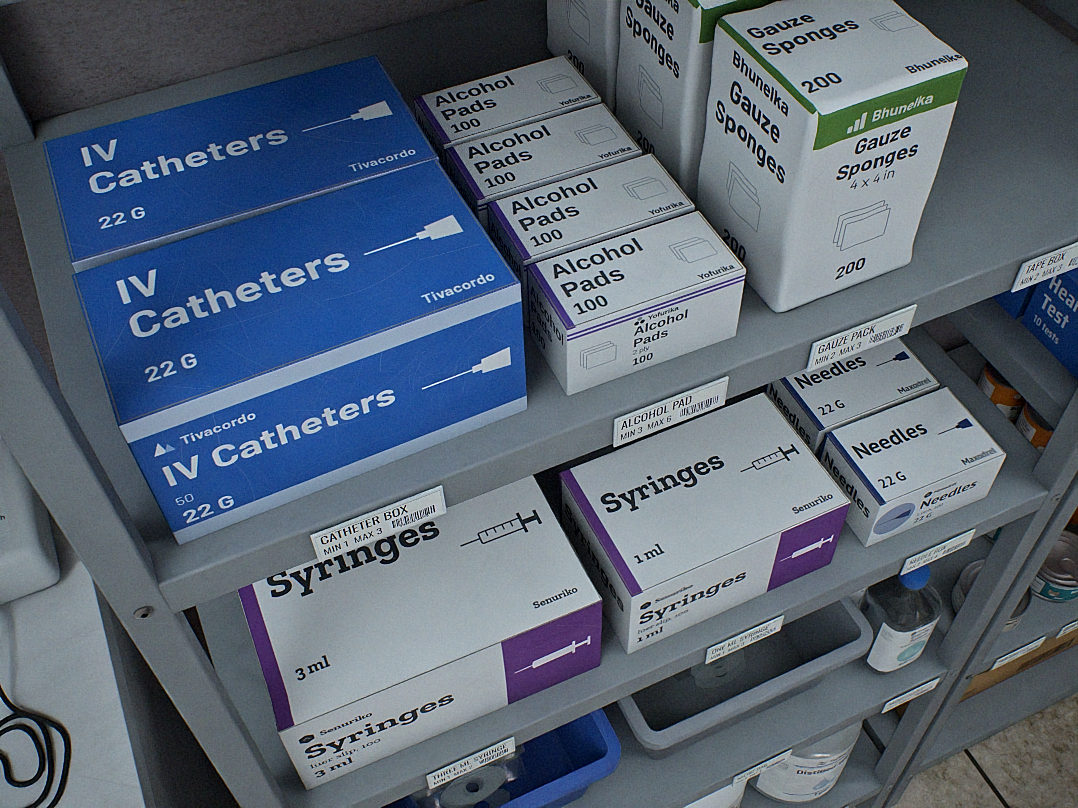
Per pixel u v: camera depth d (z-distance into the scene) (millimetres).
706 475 925
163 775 920
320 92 661
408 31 879
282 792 861
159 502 550
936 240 714
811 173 593
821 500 907
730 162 660
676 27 659
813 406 1008
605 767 1102
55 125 812
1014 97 807
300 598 843
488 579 850
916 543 990
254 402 531
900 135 604
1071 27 1272
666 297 611
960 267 698
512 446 617
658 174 676
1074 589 1372
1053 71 826
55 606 912
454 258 568
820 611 1254
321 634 824
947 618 1385
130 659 965
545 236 644
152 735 937
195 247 578
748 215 661
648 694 1285
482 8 898
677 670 943
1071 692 1671
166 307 551
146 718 938
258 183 609
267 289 557
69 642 891
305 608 838
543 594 841
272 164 620
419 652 813
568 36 810
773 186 624
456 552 866
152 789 854
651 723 1262
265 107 653
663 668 926
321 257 571
